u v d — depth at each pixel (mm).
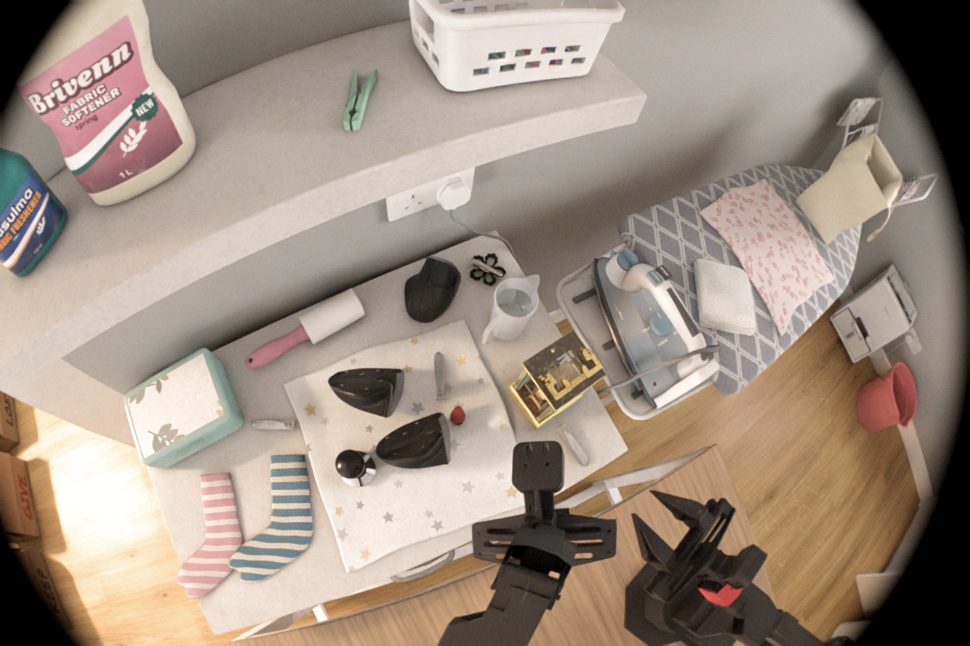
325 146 319
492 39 300
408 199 684
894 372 1542
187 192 297
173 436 607
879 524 1423
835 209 847
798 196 964
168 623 1146
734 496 785
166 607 1174
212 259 301
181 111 276
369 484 671
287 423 688
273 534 617
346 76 356
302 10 339
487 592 700
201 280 600
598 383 1672
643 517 766
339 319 734
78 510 1257
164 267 277
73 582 1109
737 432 1619
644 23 542
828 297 856
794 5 578
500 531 456
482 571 716
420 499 668
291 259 679
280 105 338
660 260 844
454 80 336
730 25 600
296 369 738
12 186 199
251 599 573
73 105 189
